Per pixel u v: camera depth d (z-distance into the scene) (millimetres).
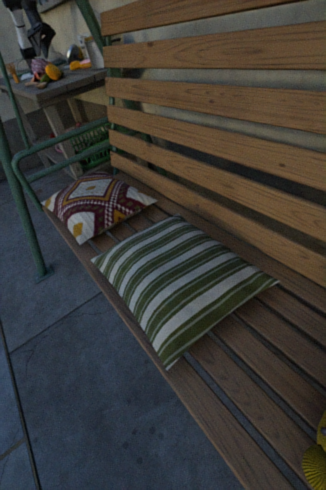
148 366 883
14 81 1588
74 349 983
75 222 754
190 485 646
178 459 687
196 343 488
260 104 476
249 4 438
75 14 1565
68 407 835
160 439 727
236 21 815
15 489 705
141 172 903
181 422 747
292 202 485
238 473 343
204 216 702
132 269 540
